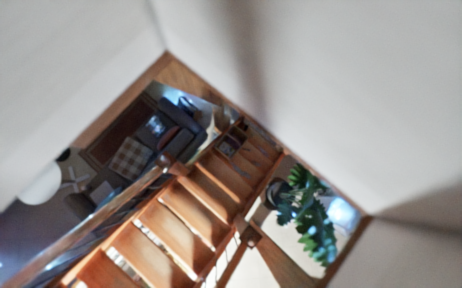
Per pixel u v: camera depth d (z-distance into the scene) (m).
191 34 0.625
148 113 3.642
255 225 2.841
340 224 2.556
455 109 0.273
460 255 0.438
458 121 0.282
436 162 0.363
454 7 0.200
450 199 0.408
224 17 0.458
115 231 1.790
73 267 1.542
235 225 2.077
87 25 0.540
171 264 1.862
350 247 0.738
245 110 0.807
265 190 3.204
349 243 0.756
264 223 3.318
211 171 2.750
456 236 0.471
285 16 0.348
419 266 0.494
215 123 3.117
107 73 0.702
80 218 2.691
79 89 0.655
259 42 0.444
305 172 2.419
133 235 1.906
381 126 0.389
